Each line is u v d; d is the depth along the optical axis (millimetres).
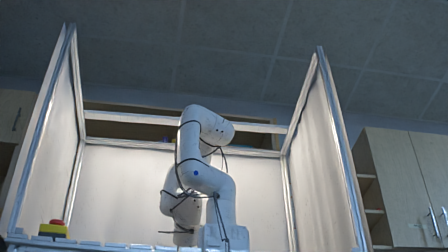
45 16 2855
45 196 1503
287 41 3048
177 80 3271
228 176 1352
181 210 1414
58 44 1556
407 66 3210
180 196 1418
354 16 2910
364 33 3005
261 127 2023
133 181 1962
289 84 3317
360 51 3112
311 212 1703
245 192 2014
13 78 3197
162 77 3248
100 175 1953
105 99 3213
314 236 1642
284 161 2102
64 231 1146
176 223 1401
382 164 2788
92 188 1905
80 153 1983
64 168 1804
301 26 2964
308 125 1856
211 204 1291
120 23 2918
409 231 2501
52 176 1585
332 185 1521
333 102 1526
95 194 1888
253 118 2882
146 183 1966
